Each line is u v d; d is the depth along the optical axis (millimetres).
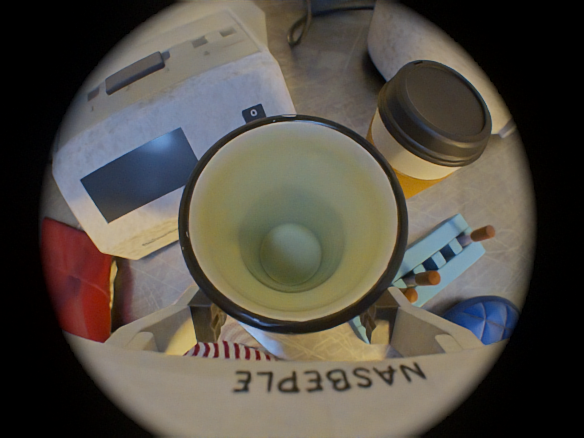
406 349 74
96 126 121
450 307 169
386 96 107
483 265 179
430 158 100
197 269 67
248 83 132
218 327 86
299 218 163
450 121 96
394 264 67
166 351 71
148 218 142
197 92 126
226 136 81
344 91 235
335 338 165
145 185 134
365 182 90
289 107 144
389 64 205
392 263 67
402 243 69
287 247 179
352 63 249
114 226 137
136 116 121
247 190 110
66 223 193
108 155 122
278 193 129
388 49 196
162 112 124
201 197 80
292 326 62
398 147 109
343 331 166
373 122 127
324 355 161
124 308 171
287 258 176
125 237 141
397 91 98
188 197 74
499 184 202
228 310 63
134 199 135
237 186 103
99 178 124
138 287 176
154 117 124
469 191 199
